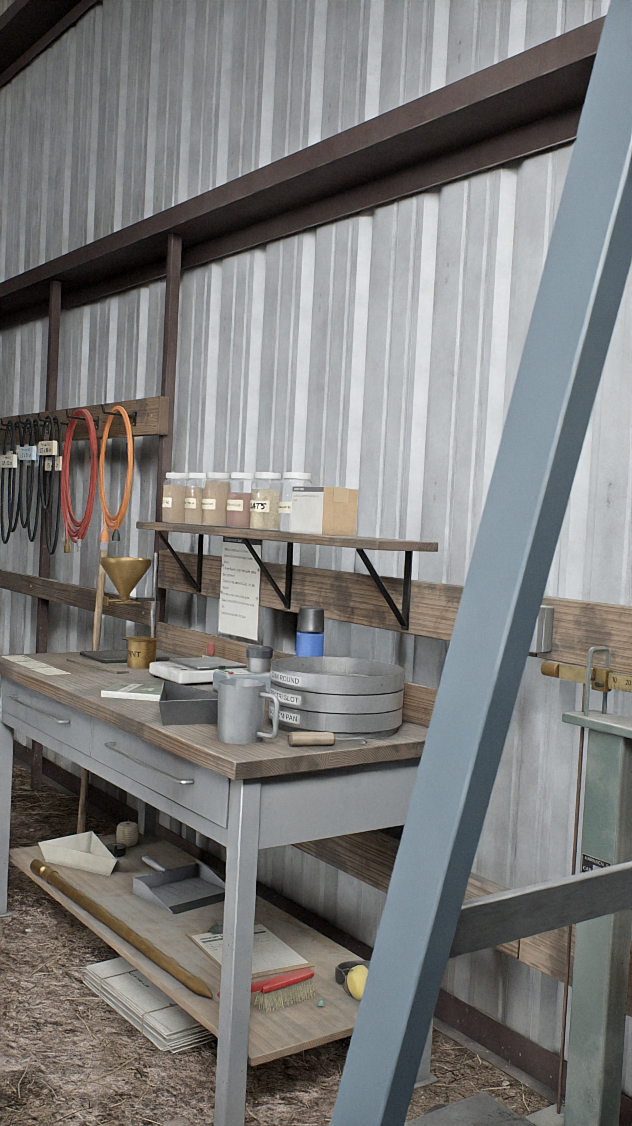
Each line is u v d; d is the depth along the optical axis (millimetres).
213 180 4010
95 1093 2458
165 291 3971
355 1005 2537
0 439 5321
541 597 553
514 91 2494
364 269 3273
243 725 2334
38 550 5416
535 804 2641
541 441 535
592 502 2551
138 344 4511
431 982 588
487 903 634
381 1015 602
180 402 4196
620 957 2084
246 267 3805
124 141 4715
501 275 2785
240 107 3858
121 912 3042
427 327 3035
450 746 572
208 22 4072
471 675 563
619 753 2051
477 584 565
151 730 2478
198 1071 2578
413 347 3049
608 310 523
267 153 3744
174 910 3069
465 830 569
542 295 542
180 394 4197
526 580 543
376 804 2451
